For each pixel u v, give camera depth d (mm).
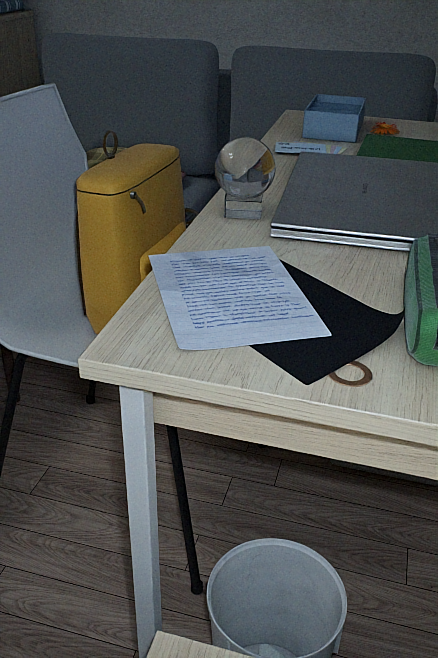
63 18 2288
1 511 1374
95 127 2081
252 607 1078
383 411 524
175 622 1163
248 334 617
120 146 2090
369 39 2058
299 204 859
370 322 641
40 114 1216
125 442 648
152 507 701
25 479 1454
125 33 2255
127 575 1245
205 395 560
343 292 696
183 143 2033
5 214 1161
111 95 2022
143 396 612
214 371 567
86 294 1077
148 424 640
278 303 669
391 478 1482
